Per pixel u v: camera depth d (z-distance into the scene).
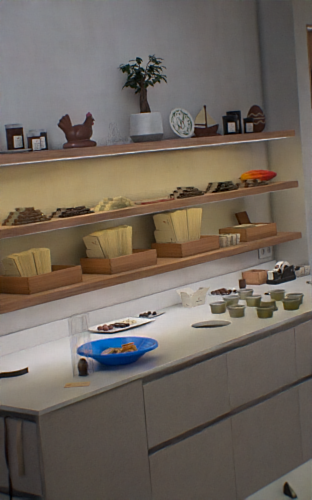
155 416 4.077
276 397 4.806
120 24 5.175
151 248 5.307
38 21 4.712
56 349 4.574
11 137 4.407
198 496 4.313
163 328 4.867
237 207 6.029
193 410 4.281
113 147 4.658
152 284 5.394
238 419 4.551
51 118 4.784
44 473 3.581
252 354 4.639
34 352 4.547
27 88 4.659
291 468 4.919
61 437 3.648
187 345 4.428
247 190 5.543
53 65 4.793
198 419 4.310
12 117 4.586
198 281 5.723
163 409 4.118
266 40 6.213
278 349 4.817
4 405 3.654
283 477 2.772
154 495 4.075
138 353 4.070
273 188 5.754
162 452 4.115
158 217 5.205
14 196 4.599
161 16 5.442
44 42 4.744
